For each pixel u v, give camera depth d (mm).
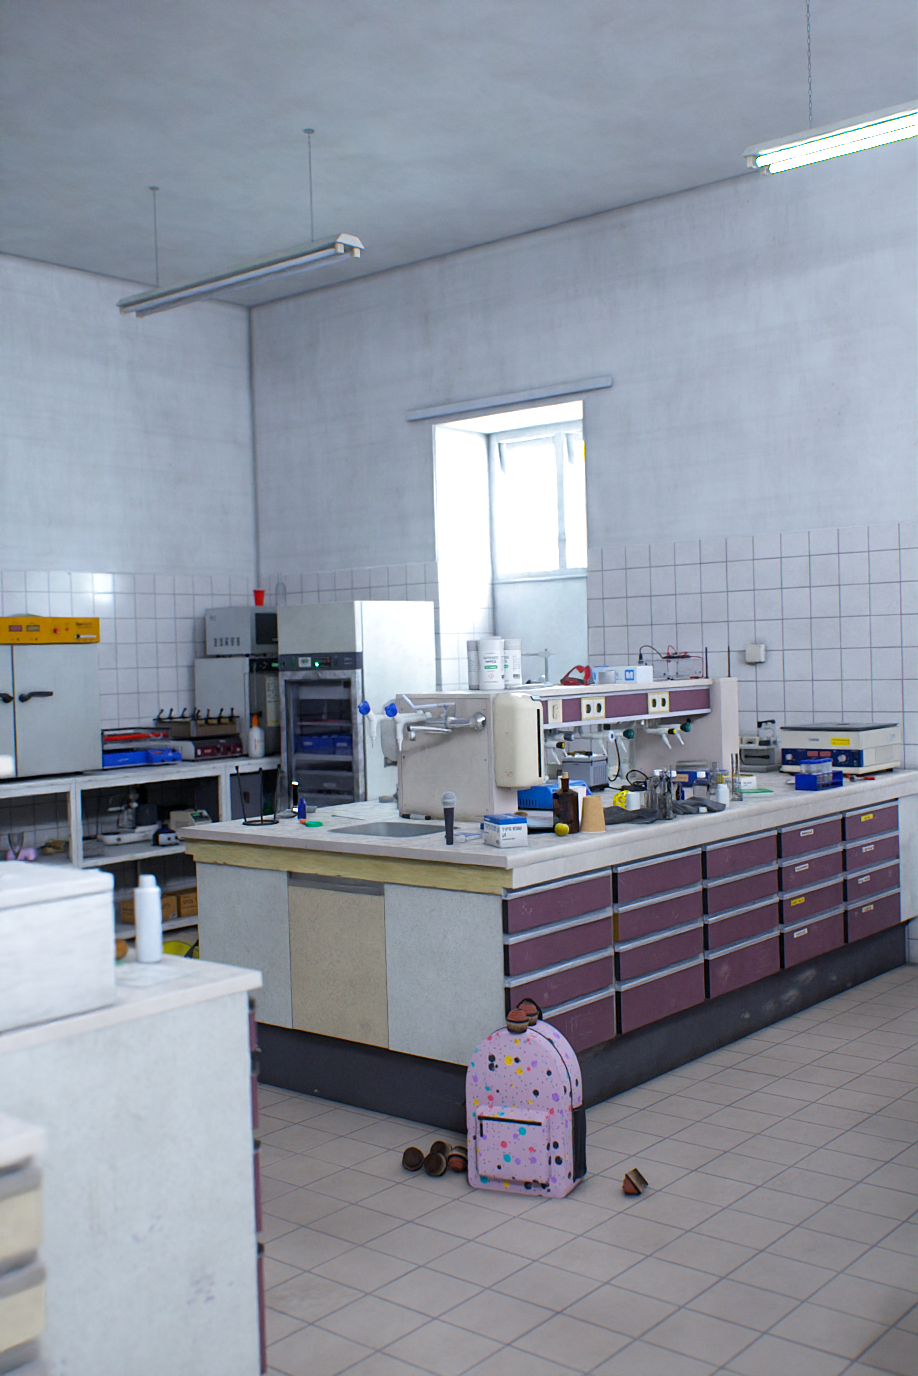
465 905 4334
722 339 7132
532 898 4301
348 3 5046
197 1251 2614
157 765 8076
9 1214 1820
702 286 7193
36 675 7254
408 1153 4140
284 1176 4135
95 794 8402
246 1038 2708
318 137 6338
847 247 6692
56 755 7340
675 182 7098
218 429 9150
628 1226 3704
